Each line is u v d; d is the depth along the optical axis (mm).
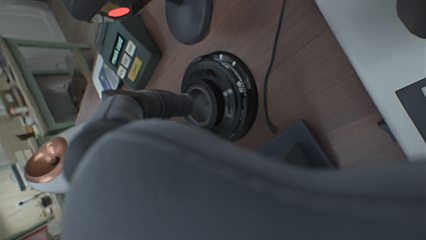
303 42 227
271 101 269
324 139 240
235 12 268
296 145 244
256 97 276
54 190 331
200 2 277
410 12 78
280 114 266
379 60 150
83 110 725
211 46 306
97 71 549
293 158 221
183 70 356
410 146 161
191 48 331
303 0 216
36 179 313
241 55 279
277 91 260
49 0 2932
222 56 283
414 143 159
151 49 361
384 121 179
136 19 372
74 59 2455
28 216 1978
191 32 300
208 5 277
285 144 260
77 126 370
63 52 2868
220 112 264
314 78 229
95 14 200
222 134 293
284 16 232
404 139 161
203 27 291
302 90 241
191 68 297
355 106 212
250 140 306
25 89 1887
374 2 144
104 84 549
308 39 223
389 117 160
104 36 382
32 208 2017
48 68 2653
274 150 272
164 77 393
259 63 266
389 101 155
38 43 2159
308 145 242
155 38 380
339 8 156
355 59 159
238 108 264
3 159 2029
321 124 238
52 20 2954
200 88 263
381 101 158
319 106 234
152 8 364
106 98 77
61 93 2634
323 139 241
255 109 280
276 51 248
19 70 1950
